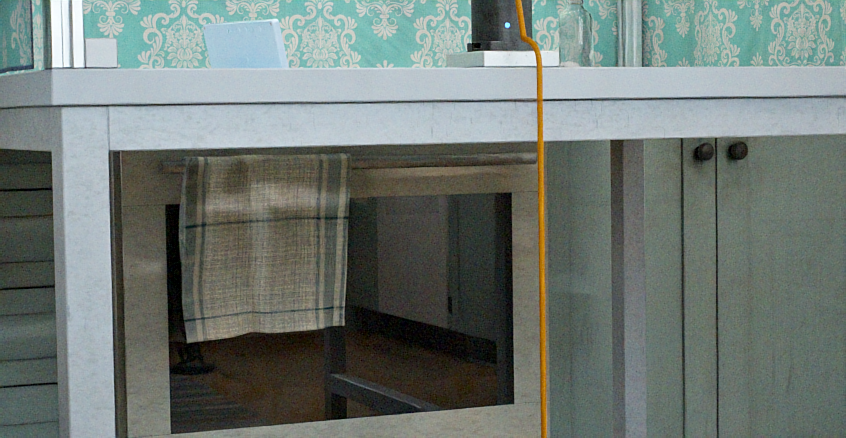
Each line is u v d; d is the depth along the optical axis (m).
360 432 3.029
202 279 2.838
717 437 3.398
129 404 2.865
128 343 2.860
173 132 1.627
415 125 1.727
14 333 2.856
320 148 2.977
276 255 2.879
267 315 2.881
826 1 2.562
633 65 2.970
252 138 1.659
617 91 1.808
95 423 1.609
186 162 2.819
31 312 2.857
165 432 2.891
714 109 1.869
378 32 2.821
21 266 2.848
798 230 3.456
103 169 1.602
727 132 1.877
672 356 3.354
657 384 3.344
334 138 1.693
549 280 3.233
